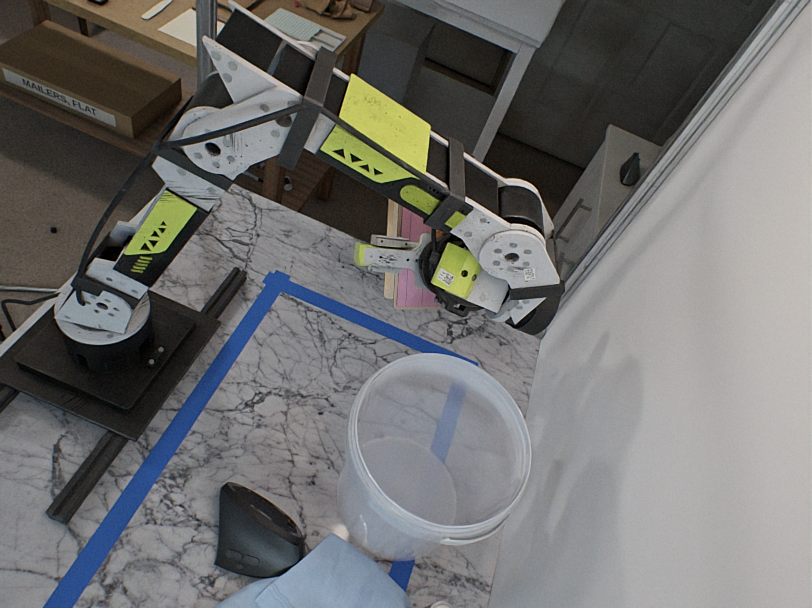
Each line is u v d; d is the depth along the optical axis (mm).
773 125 490
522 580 590
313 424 729
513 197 472
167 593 575
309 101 364
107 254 578
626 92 2636
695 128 640
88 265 567
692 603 338
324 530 654
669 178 677
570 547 518
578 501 543
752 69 577
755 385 367
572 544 517
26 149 2035
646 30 2422
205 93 405
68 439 637
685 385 448
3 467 603
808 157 419
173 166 430
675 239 585
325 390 763
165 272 806
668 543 384
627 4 2375
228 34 369
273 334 793
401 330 859
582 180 1853
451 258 502
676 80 2536
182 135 401
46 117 2155
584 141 2860
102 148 2138
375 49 2283
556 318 893
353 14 1646
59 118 1879
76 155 2082
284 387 749
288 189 1960
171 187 447
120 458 640
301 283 861
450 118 2493
